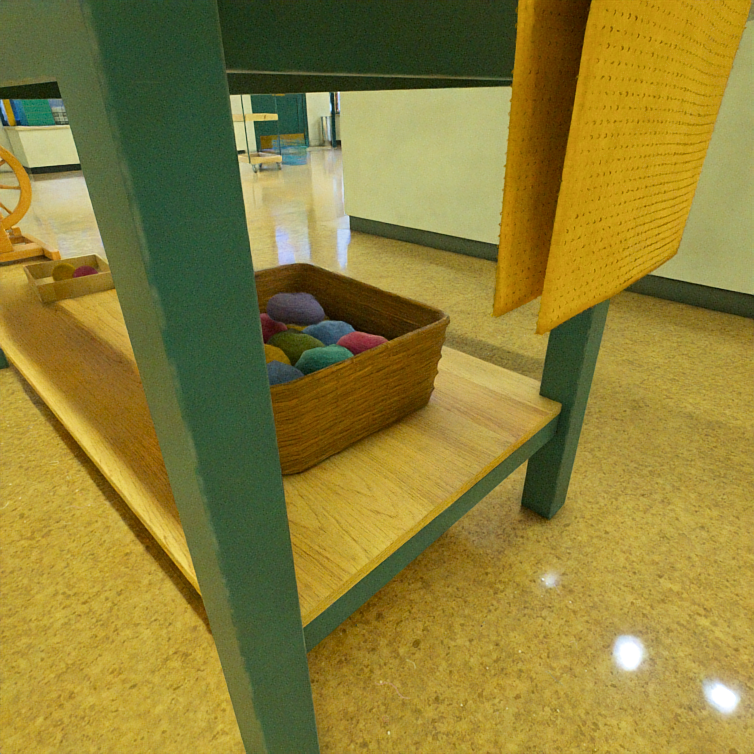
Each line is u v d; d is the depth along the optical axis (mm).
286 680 489
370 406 740
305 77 1033
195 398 309
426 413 831
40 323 1196
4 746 638
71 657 739
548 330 328
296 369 763
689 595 817
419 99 2469
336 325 892
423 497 656
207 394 314
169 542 594
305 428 660
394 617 790
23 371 982
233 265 297
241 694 485
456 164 2452
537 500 969
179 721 661
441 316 802
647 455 1138
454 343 1673
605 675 706
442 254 2636
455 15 383
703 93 404
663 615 787
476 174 2394
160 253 264
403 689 693
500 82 752
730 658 725
